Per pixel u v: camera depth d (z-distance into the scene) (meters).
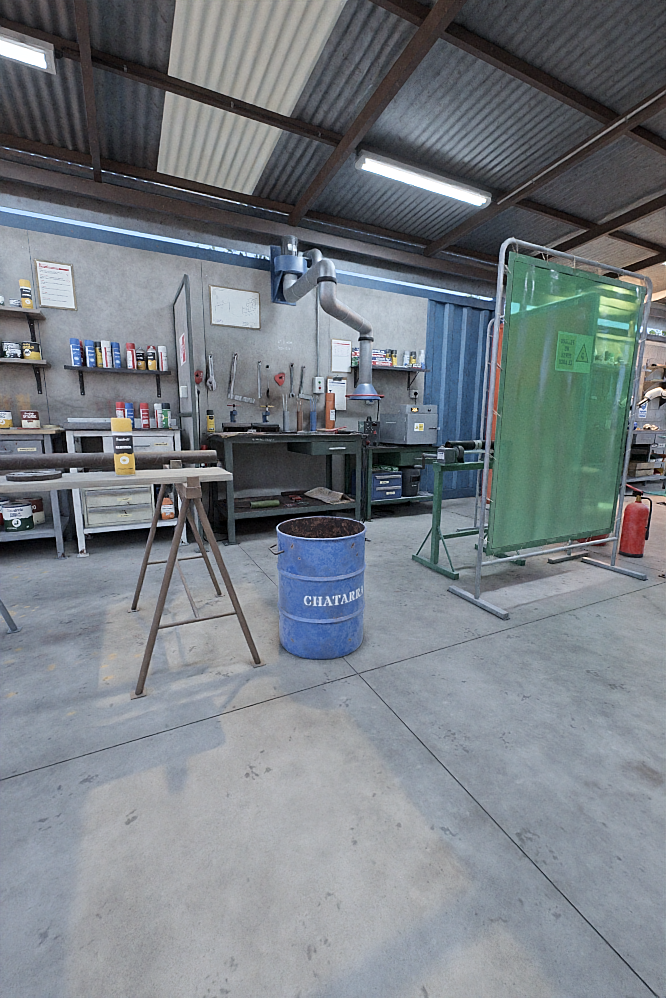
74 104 2.657
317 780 1.153
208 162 3.209
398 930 0.814
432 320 4.820
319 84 2.561
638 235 4.520
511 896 0.874
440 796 1.106
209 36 2.236
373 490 4.150
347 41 2.283
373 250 4.233
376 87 2.582
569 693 1.532
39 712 1.411
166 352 3.447
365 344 3.845
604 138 2.850
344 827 1.020
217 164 3.236
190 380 2.934
